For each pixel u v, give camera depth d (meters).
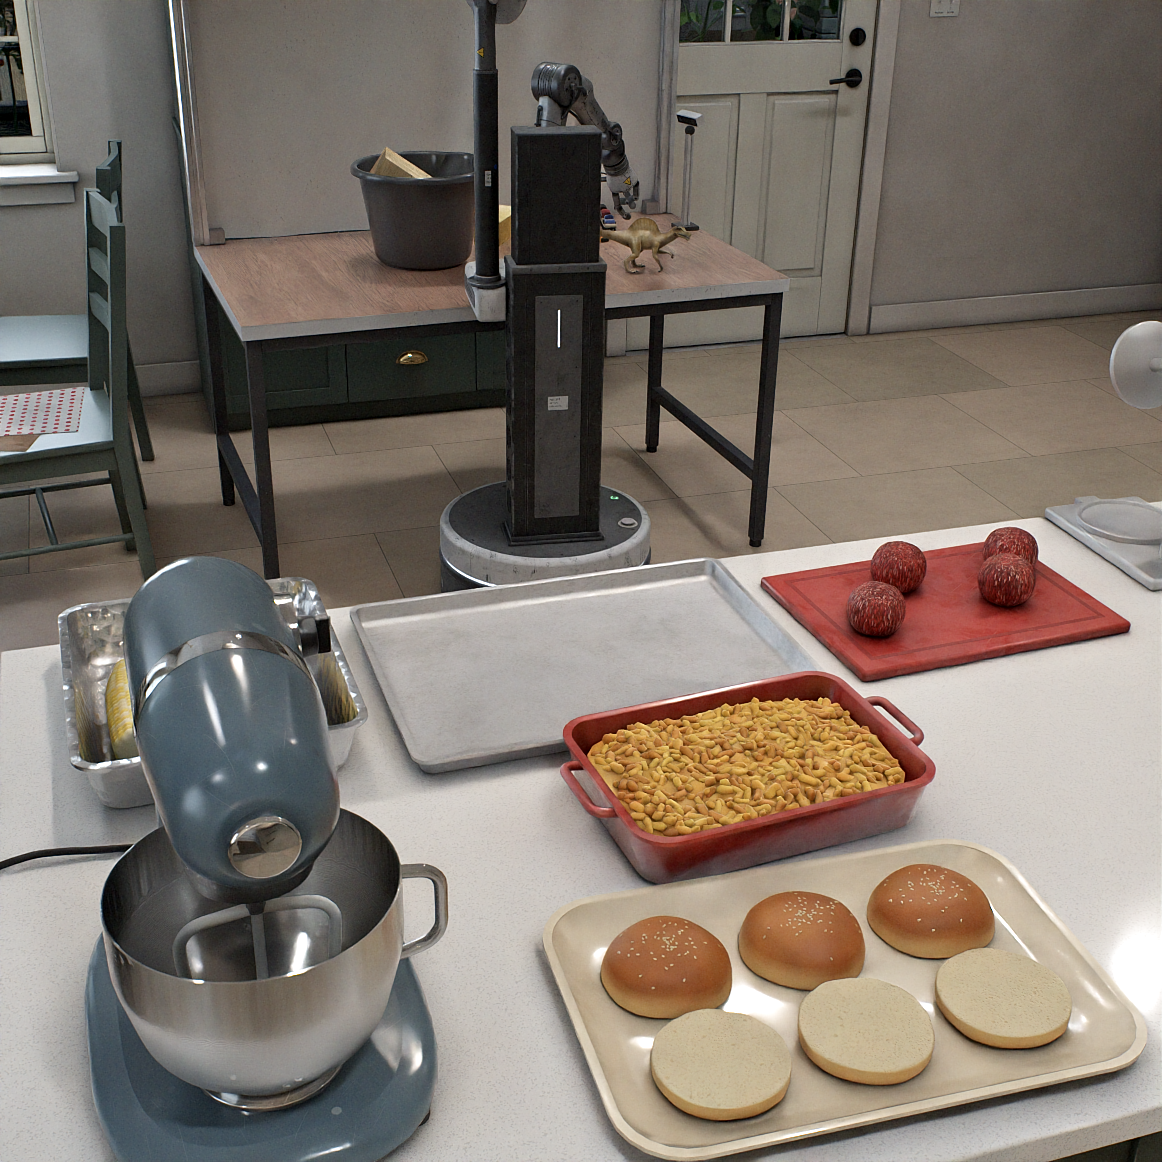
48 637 3.578
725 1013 1.153
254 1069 0.970
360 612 1.732
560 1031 1.163
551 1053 1.142
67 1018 1.166
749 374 5.399
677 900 1.285
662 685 1.631
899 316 5.860
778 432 4.884
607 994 1.195
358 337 3.444
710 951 1.190
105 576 3.871
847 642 1.700
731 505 4.350
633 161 4.325
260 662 0.974
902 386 5.312
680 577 1.855
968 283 5.909
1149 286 6.170
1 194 4.659
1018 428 4.957
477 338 4.896
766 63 5.266
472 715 1.569
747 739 1.436
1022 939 1.261
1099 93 5.725
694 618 1.771
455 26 3.999
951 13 5.390
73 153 4.686
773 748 1.415
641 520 3.661
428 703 1.589
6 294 4.805
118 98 4.658
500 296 3.300
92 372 3.772
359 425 4.872
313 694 0.992
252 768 0.890
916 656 1.674
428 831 1.391
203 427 4.831
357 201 4.100
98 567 3.917
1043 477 4.582
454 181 3.623
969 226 5.799
